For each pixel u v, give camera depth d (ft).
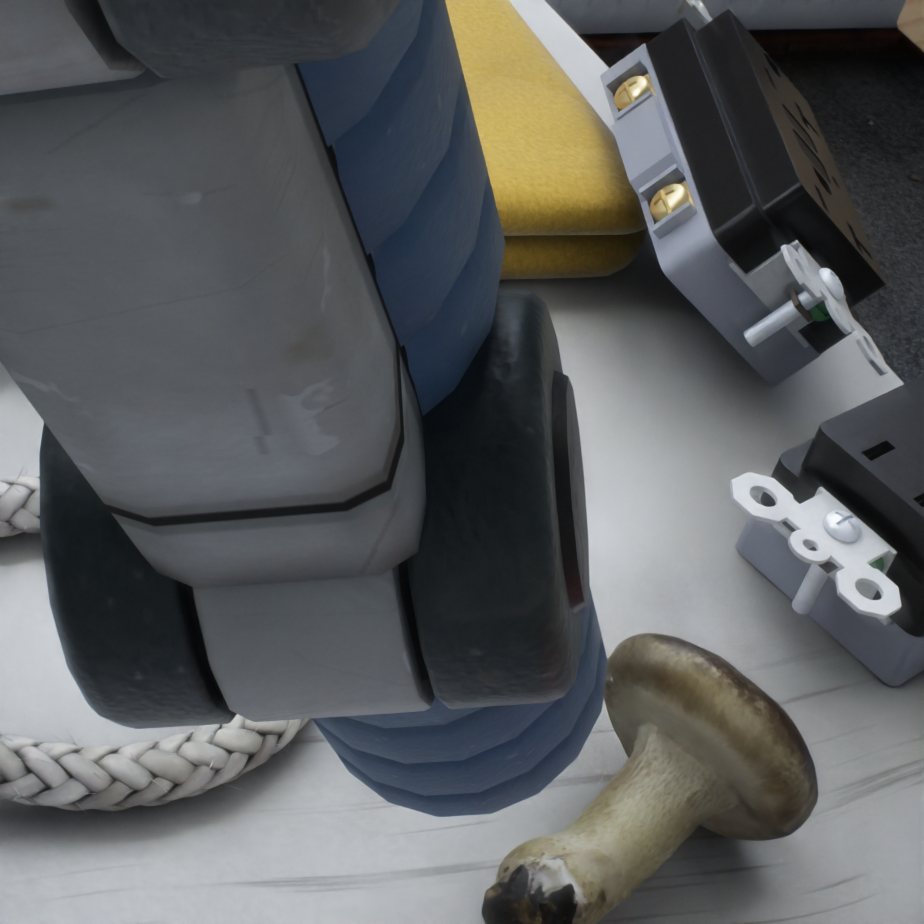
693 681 1.055
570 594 0.256
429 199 0.216
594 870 1.012
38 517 1.139
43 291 0.179
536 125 1.486
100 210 0.168
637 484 1.337
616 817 1.042
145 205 0.167
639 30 6.496
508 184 1.417
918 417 1.290
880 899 1.127
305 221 0.181
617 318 1.468
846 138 7.195
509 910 0.990
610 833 1.034
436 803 0.369
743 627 1.263
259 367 0.194
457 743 0.337
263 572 0.239
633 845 1.035
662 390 1.419
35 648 1.094
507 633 0.245
